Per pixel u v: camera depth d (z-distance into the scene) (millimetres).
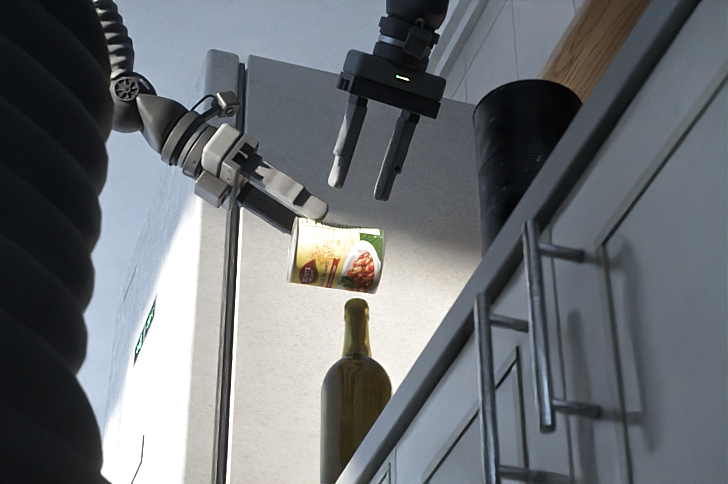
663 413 991
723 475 907
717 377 935
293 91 2504
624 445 1030
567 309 1167
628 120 1126
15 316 1048
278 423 2150
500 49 3313
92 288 1144
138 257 2826
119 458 2586
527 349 1227
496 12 3384
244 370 2181
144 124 1896
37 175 1108
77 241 1117
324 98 2517
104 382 4842
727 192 965
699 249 986
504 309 1290
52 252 1093
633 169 1102
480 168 1446
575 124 1191
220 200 1881
